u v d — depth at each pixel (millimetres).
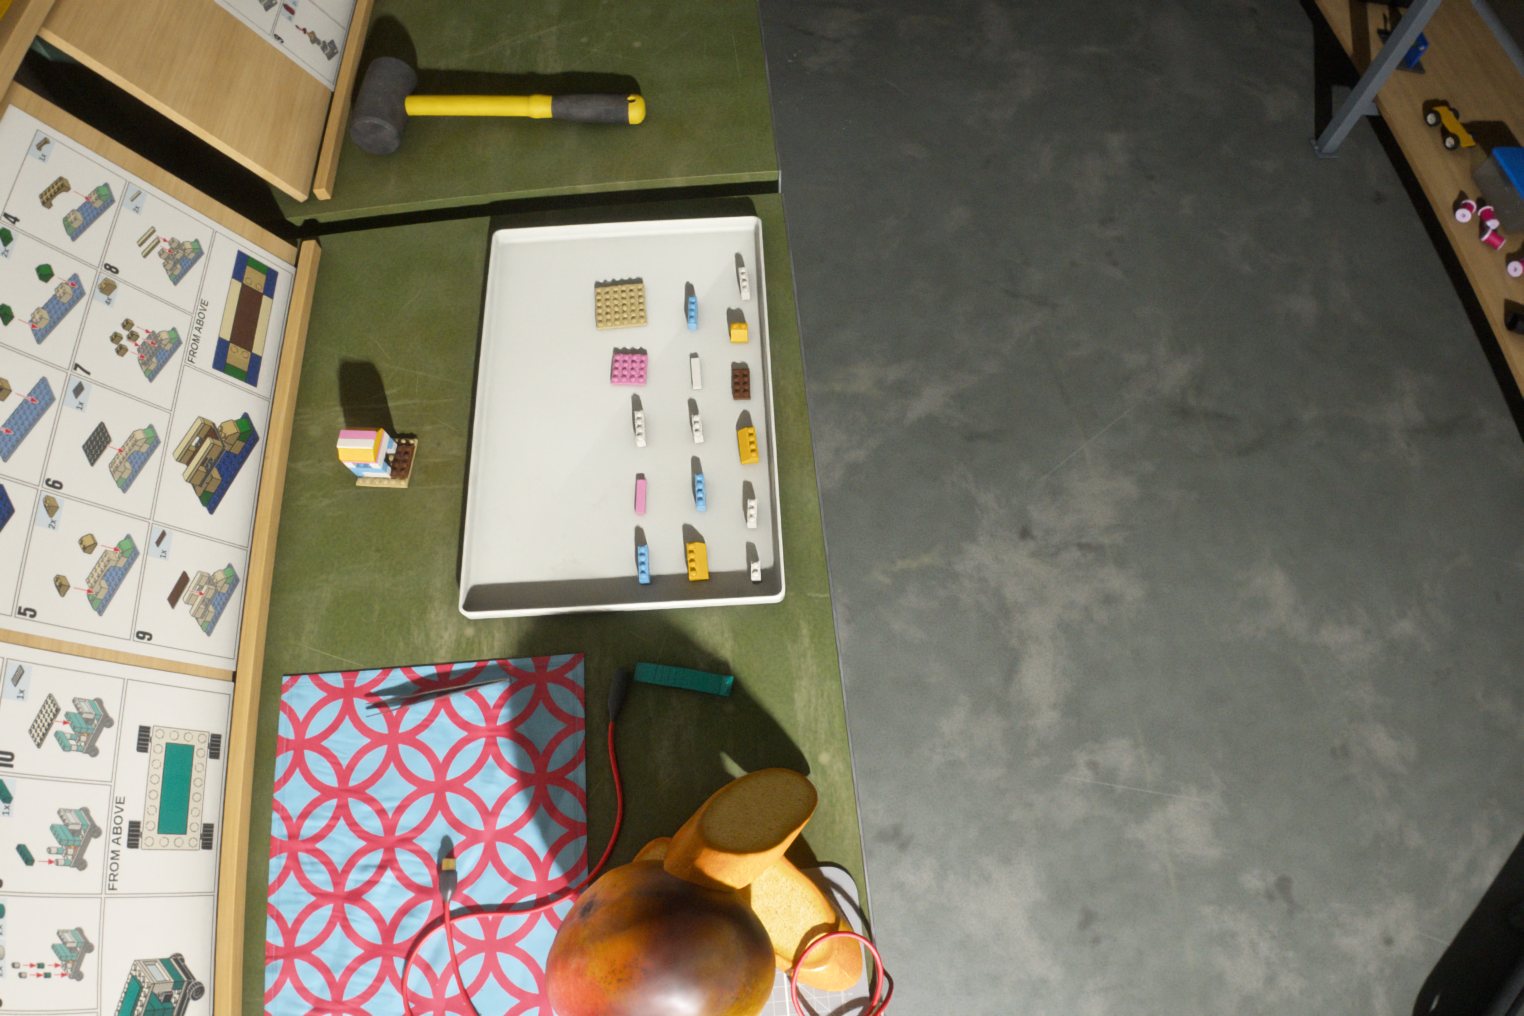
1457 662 1540
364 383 765
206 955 575
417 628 681
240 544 693
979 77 2096
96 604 571
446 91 906
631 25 945
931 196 1944
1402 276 1886
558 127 883
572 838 621
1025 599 1586
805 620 685
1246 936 1364
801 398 761
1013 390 1753
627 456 736
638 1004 463
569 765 641
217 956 570
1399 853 1409
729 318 789
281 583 694
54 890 493
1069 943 1366
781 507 722
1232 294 1853
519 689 662
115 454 609
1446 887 1384
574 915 513
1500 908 1365
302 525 713
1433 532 1641
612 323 781
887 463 1689
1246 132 2047
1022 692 1522
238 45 791
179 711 610
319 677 664
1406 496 1671
